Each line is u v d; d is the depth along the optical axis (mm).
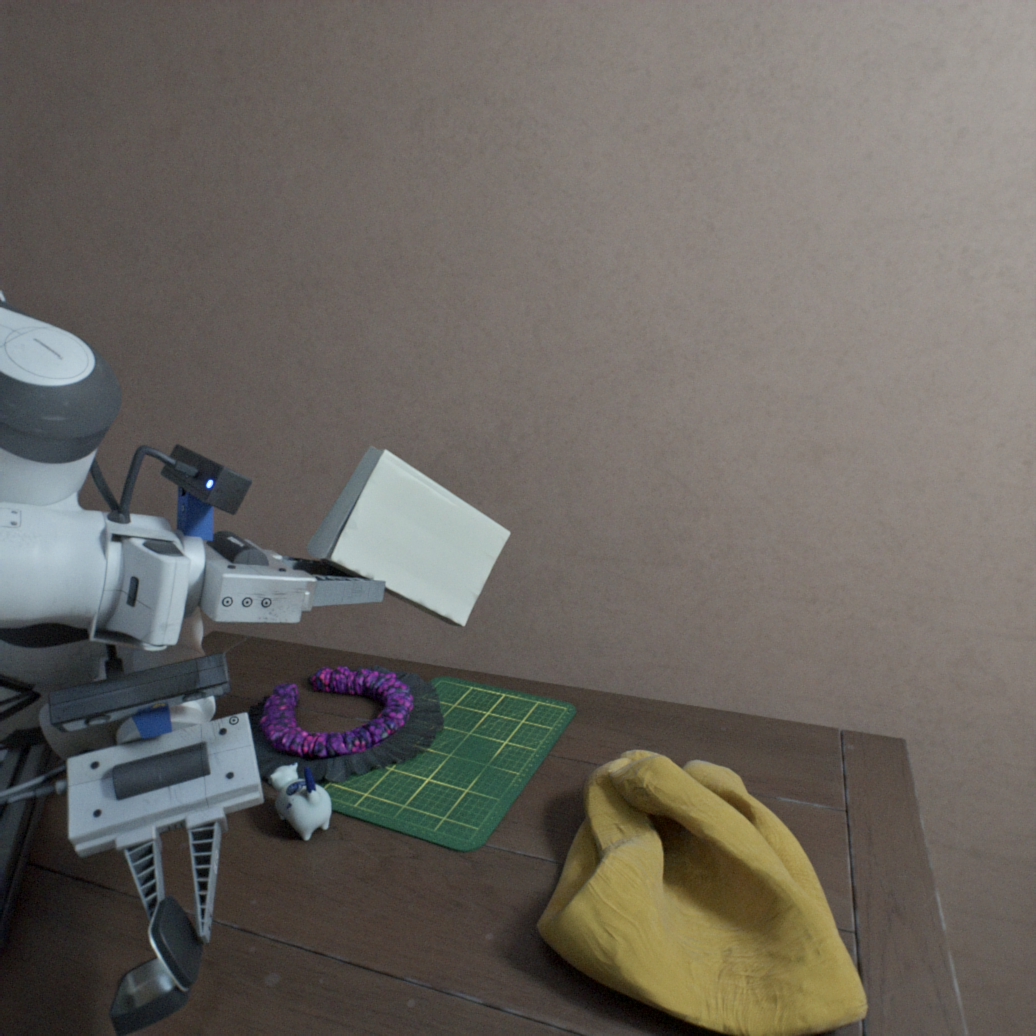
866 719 967
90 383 522
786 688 991
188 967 520
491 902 706
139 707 585
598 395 961
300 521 1175
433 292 994
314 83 966
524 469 1024
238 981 633
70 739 642
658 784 712
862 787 850
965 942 1011
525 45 871
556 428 992
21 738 690
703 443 935
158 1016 507
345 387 1079
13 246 1205
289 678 1112
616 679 1071
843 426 876
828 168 807
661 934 608
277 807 804
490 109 904
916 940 656
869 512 894
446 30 895
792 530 930
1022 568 857
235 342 1119
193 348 1147
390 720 949
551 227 920
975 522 859
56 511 561
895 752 909
